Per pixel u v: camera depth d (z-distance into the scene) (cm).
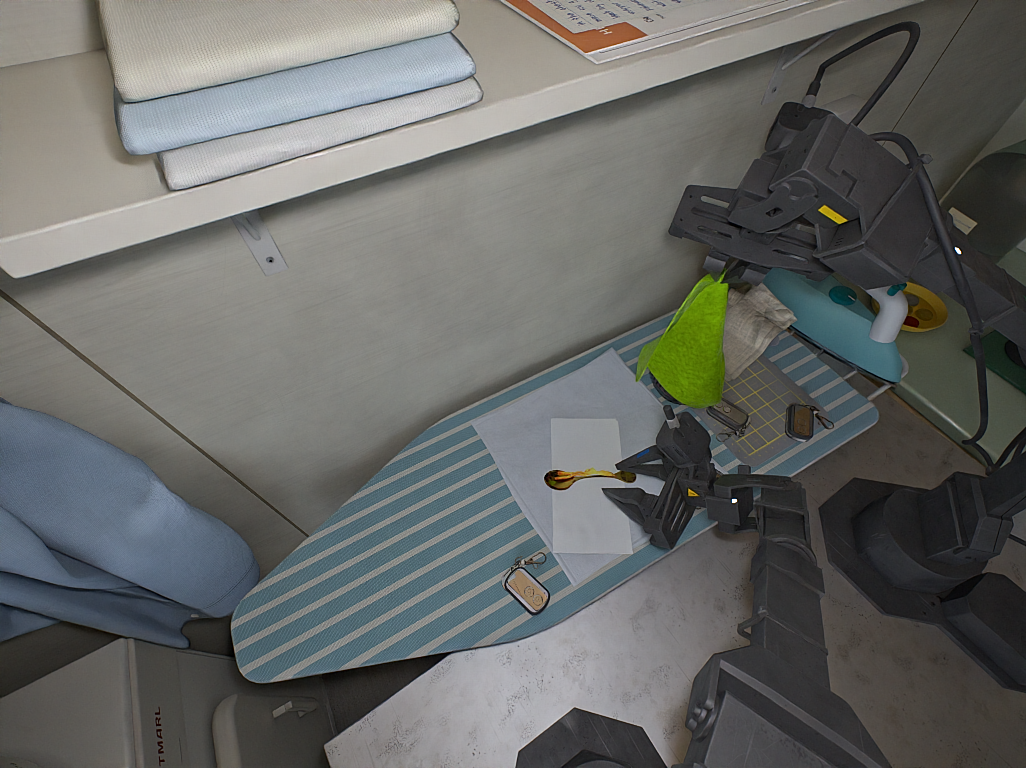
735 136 64.6
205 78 18.8
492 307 65.6
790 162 33.8
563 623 66.5
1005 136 106.7
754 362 79.6
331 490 79.8
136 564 50.4
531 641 65.3
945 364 93.8
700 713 26.0
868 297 104.2
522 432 73.0
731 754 23.9
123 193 21.1
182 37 19.1
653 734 59.4
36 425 39.7
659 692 61.9
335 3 21.2
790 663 30.2
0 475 39.6
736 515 50.2
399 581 61.1
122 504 49.3
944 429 88.3
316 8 20.8
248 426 59.2
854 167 32.3
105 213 20.4
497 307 66.1
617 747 58.1
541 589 59.1
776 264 43.2
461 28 30.7
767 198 35.6
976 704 60.9
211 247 41.3
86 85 26.8
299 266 46.6
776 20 30.7
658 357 69.2
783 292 84.1
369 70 21.2
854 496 75.4
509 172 50.7
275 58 19.4
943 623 65.2
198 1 22.0
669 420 50.0
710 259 48.1
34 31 27.8
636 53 28.3
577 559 62.2
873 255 33.2
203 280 43.0
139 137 18.7
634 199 63.8
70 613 52.8
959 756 58.1
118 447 52.0
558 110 27.4
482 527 64.8
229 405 55.2
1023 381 90.3
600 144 54.0
